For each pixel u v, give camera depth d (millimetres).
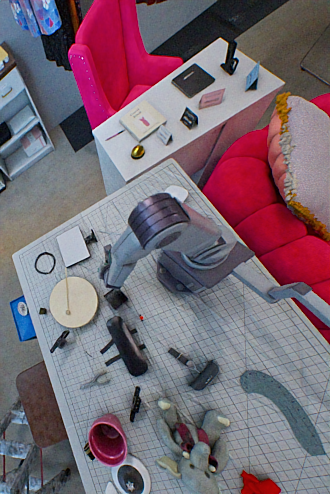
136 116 1192
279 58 1642
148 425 719
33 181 2451
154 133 1146
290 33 1648
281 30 1680
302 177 741
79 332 890
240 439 618
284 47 1644
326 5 1586
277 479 572
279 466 575
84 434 796
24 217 2388
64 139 2392
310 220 876
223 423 606
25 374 1188
